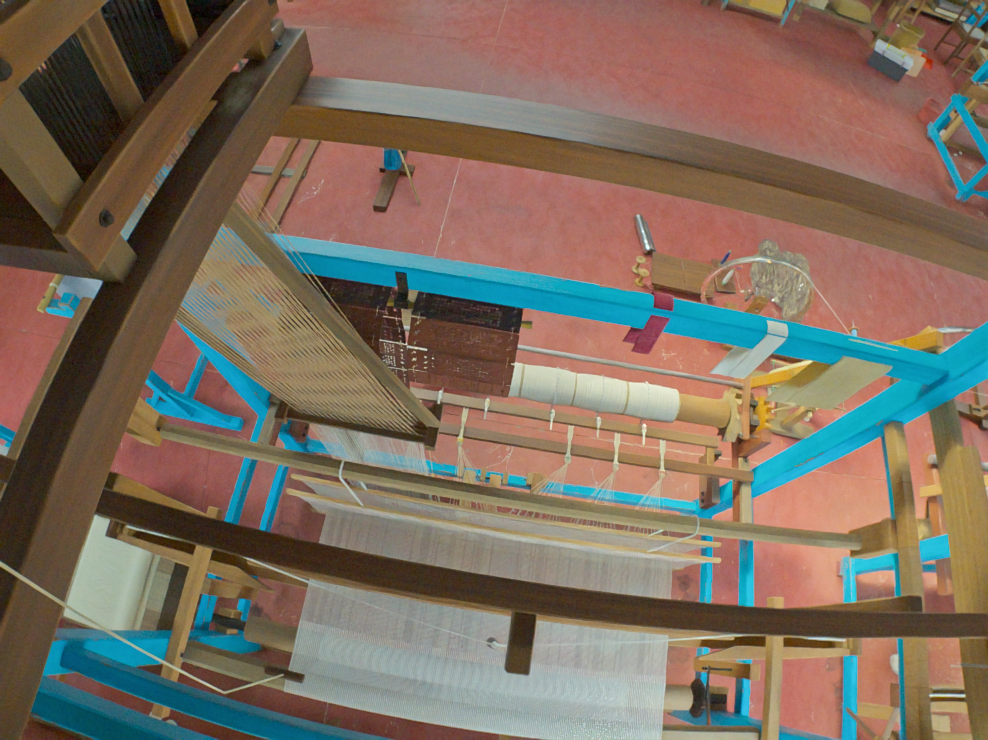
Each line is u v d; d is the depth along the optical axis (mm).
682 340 3086
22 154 307
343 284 1115
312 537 2439
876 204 690
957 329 2525
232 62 526
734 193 709
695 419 1989
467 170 3608
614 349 3025
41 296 2936
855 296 3366
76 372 413
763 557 2520
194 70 464
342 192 3446
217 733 1986
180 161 535
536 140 692
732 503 1964
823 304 3304
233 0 550
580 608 790
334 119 705
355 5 4630
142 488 943
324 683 1436
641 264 3327
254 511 2471
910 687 944
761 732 1428
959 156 4421
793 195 688
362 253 1050
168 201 507
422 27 4471
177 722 1983
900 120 4559
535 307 1091
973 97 3652
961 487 1009
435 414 1220
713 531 1237
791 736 1277
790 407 2701
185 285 530
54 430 387
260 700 2077
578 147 691
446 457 2670
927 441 2881
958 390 1047
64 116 407
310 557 797
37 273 3015
